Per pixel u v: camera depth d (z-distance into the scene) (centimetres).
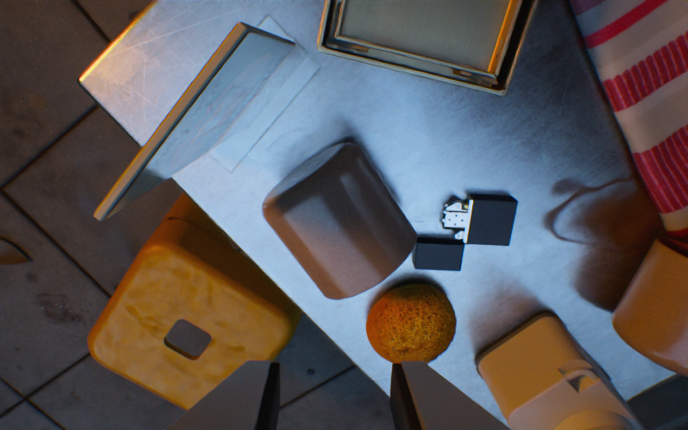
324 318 37.6
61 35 79.8
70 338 103.6
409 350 34.6
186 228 63.9
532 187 33.5
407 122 31.7
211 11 29.0
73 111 84.6
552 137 32.1
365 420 112.8
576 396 31.4
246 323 63.6
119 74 30.4
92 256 96.0
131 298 62.1
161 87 30.8
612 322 34.6
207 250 63.1
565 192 33.6
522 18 25.0
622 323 33.2
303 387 109.0
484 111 31.4
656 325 30.8
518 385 33.2
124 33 29.5
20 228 93.5
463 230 33.9
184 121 17.3
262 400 8.0
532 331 36.1
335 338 38.4
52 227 93.5
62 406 111.4
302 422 113.1
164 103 31.2
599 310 37.4
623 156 32.6
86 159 88.3
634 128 30.4
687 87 29.8
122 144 87.2
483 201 32.5
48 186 90.3
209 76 15.9
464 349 38.8
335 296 28.7
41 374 107.4
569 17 29.2
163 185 90.2
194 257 60.5
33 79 82.5
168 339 103.7
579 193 33.6
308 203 25.5
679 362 30.1
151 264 60.1
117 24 79.1
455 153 32.5
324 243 26.5
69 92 83.4
